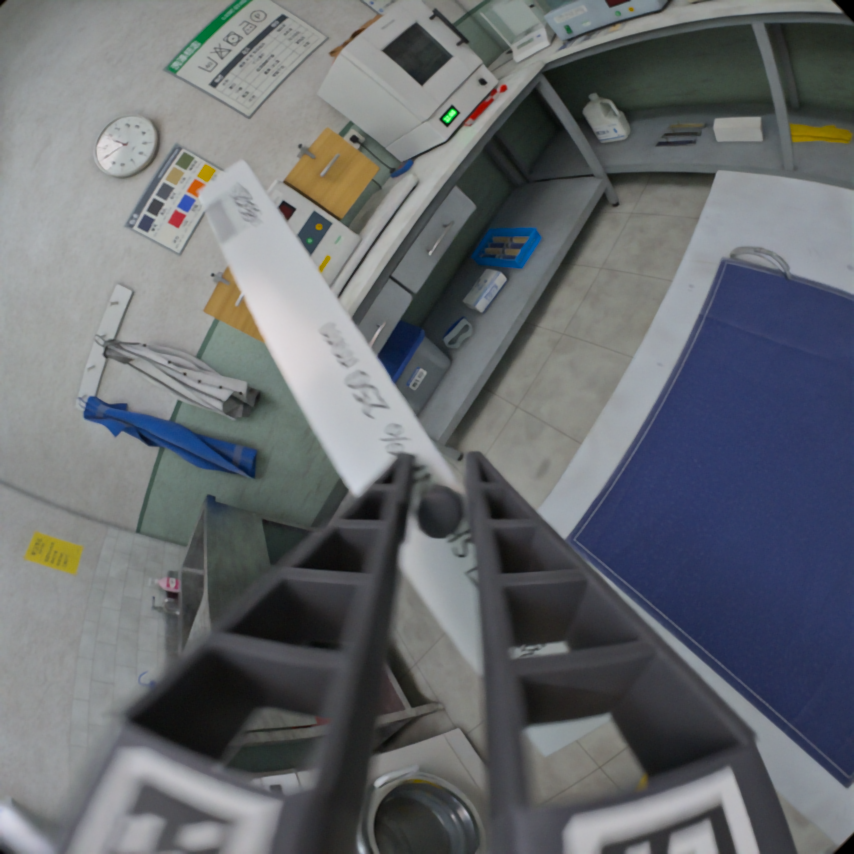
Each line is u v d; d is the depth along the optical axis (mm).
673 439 276
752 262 246
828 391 168
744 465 218
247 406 1610
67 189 787
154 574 1463
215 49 793
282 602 50
